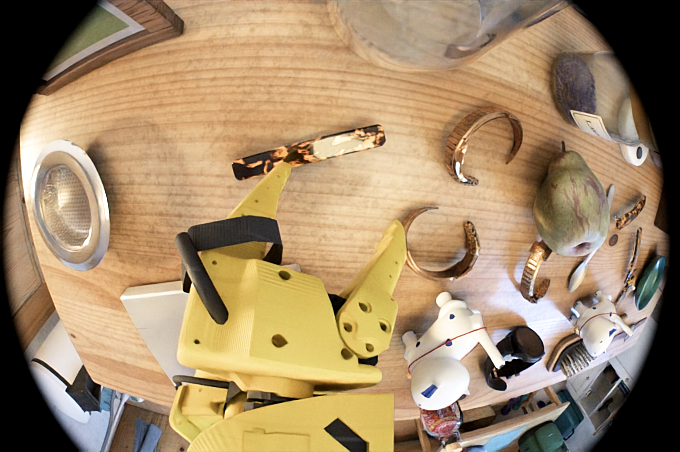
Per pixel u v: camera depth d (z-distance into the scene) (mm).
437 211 217
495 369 292
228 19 149
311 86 175
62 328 794
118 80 153
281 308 84
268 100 176
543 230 191
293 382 85
